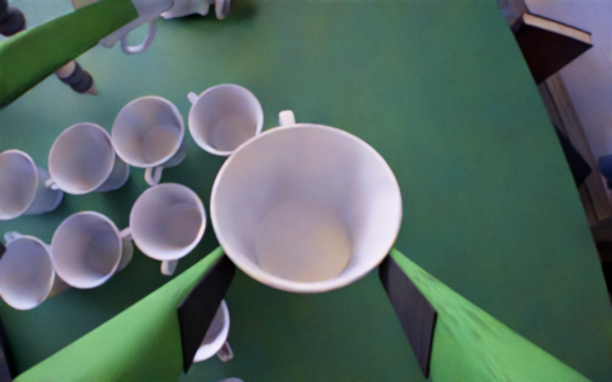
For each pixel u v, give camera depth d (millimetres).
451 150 479
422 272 119
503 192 473
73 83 434
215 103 423
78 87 436
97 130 400
